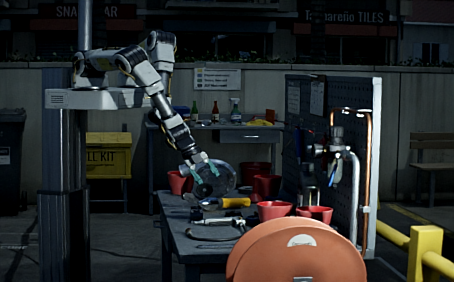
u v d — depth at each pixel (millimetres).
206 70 7457
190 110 7484
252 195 3067
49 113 2997
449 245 5805
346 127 2487
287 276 1967
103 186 7462
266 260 1956
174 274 4954
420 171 7736
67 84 3010
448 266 1988
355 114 2393
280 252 1957
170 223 2640
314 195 2564
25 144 7329
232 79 7496
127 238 6002
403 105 7734
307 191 2561
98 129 7398
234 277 1948
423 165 7552
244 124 7020
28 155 7343
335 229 2279
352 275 1990
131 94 2927
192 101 7477
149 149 6905
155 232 6245
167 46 2889
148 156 7406
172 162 7517
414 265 2165
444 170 7862
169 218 2729
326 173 2665
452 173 7877
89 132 7322
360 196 2340
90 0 2995
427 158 7825
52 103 2858
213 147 7549
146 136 7460
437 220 6804
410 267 2195
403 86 7714
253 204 3035
